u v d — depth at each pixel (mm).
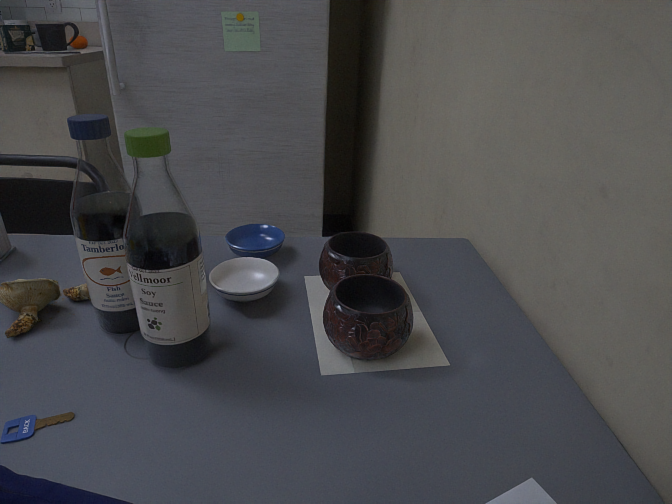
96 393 369
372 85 1640
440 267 593
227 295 473
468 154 693
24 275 529
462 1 715
